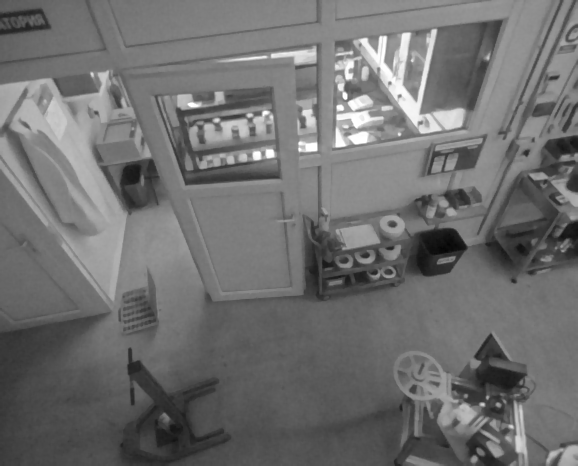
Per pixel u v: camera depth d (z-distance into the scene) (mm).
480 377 2143
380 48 3116
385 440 2627
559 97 2614
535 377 2857
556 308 3228
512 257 3369
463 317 3218
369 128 3592
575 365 2900
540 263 3304
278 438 2671
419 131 3389
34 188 2580
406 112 3584
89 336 3286
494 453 1668
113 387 2976
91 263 3228
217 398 2878
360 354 3049
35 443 2734
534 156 3003
